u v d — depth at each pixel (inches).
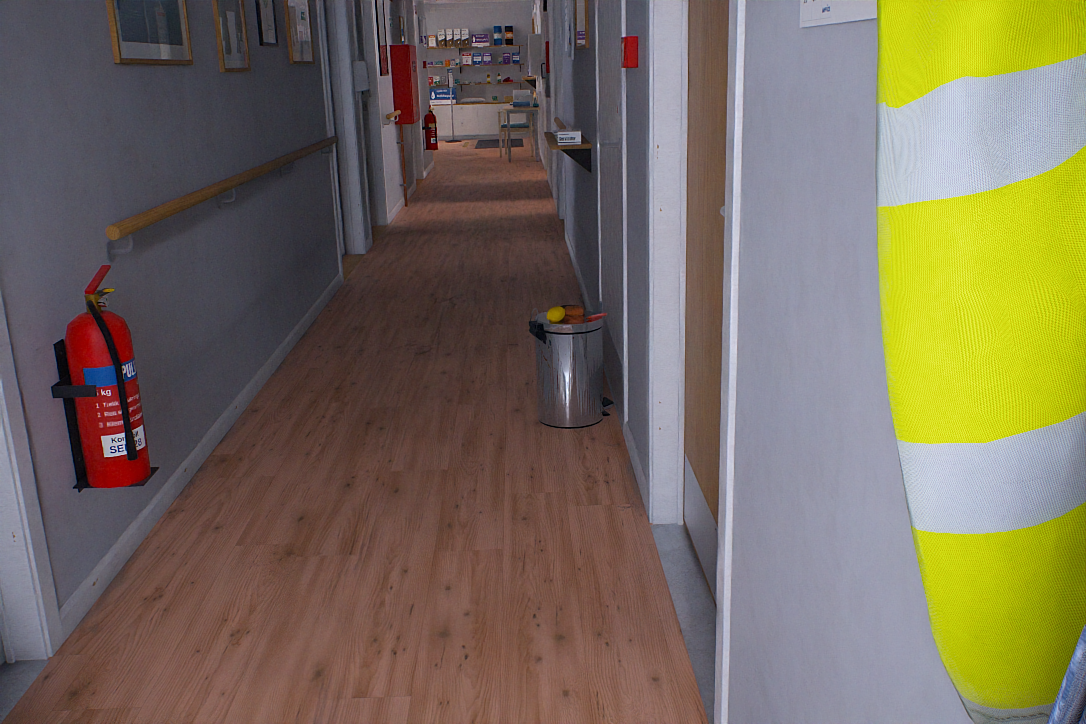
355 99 289.05
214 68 154.38
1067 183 17.85
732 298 67.63
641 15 112.95
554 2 330.34
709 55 92.02
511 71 736.53
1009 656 21.31
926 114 18.70
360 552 113.36
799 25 50.44
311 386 173.39
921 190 18.97
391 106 374.33
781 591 58.84
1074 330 18.22
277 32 196.68
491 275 260.03
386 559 111.56
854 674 45.94
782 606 58.73
